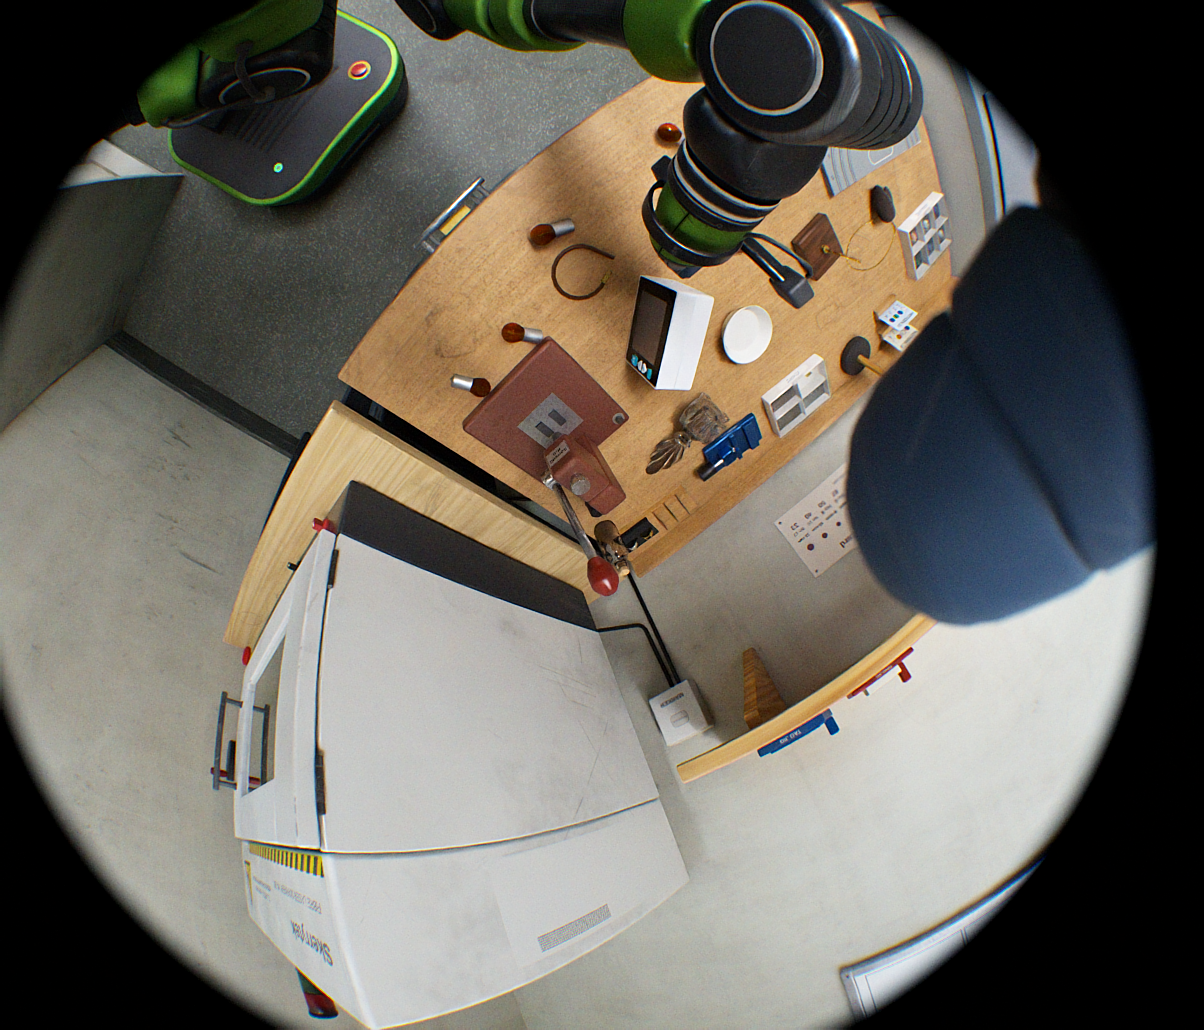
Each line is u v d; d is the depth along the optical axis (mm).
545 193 300
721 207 141
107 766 219
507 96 625
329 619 289
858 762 356
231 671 568
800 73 50
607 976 344
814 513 571
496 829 258
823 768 386
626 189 311
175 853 224
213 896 217
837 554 516
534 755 357
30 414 274
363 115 440
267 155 414
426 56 479
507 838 258
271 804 194
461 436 470
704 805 469
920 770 285
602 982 338
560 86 626
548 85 619
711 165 116
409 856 190
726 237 171
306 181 497
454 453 916
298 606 302
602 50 549
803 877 306
